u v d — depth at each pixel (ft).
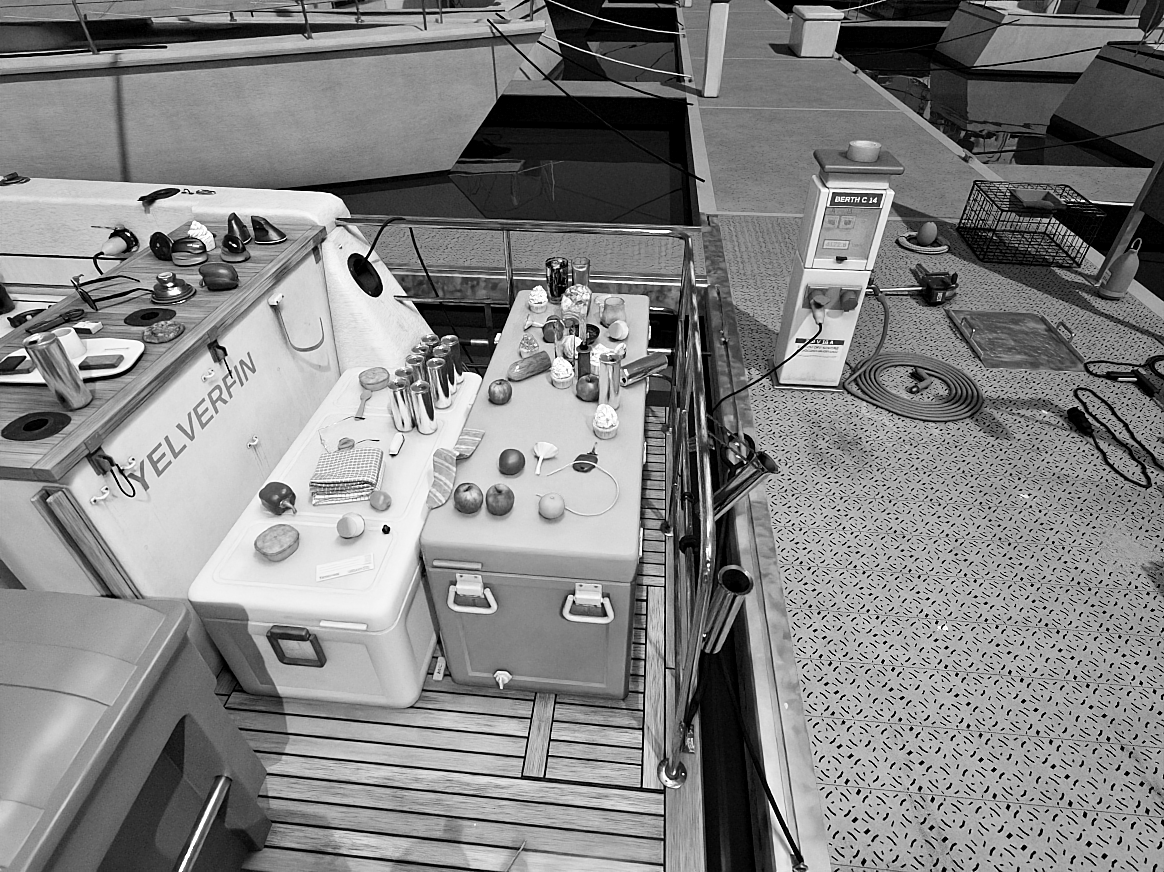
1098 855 4.677
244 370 5.923
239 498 5.966
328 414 6.583
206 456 5.472
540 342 6.690
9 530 4.497
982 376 9.619
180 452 5.154
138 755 3.086
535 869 4.615
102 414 4.399
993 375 9.644
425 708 5.564
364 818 4.880
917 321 10.951
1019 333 10.554
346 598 4.795
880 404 8.971
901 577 6.667
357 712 5.537
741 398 9.186
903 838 4.766
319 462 5.706
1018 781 5.081
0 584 4.620
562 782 5.082
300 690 5.512
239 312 5.724
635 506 4.811
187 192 7.643
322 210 7.321
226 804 4.212
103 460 4.328
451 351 6.733
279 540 5.056
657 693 5.668
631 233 7.232
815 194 7.920
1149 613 6.313
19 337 5.226
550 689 5.591
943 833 4.792
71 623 3.112
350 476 5.501
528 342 6.306
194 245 6.265
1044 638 6.095
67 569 4.723
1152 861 4.646
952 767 5.166
